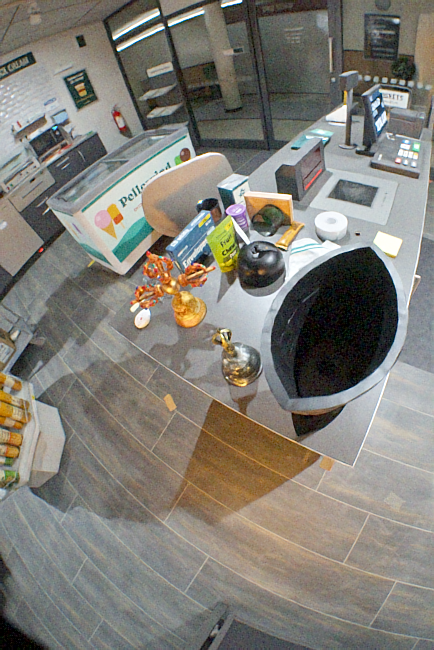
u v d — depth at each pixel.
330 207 0.822
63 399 1.417
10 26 0.803
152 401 1.393
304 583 0.750
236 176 0.807
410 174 0.899
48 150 2.365
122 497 1.039
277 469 1.124
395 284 0.235
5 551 0.648
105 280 2.081
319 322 0.344
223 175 1.398
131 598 0.660
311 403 0.175
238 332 0.583
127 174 1.637
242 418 1.301
